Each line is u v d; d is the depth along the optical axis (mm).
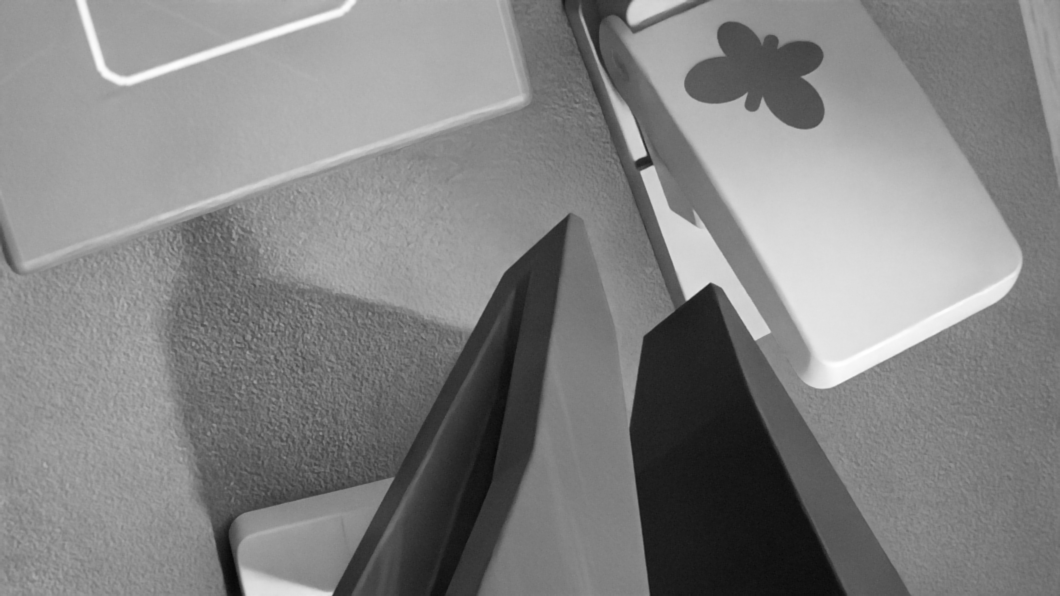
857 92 281
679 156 286
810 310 269
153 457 312
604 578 121
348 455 323
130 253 299
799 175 275
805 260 271
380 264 314
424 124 272
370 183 309
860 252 271
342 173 306
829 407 353
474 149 313
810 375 274
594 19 303
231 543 317
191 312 306
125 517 313
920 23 333
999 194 350
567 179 320
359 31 264
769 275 270
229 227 303
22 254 258
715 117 280
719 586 152
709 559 154
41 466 305
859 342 268
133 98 257
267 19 259
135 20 253
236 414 314
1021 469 374
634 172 316
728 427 157
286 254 308
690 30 286
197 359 309
